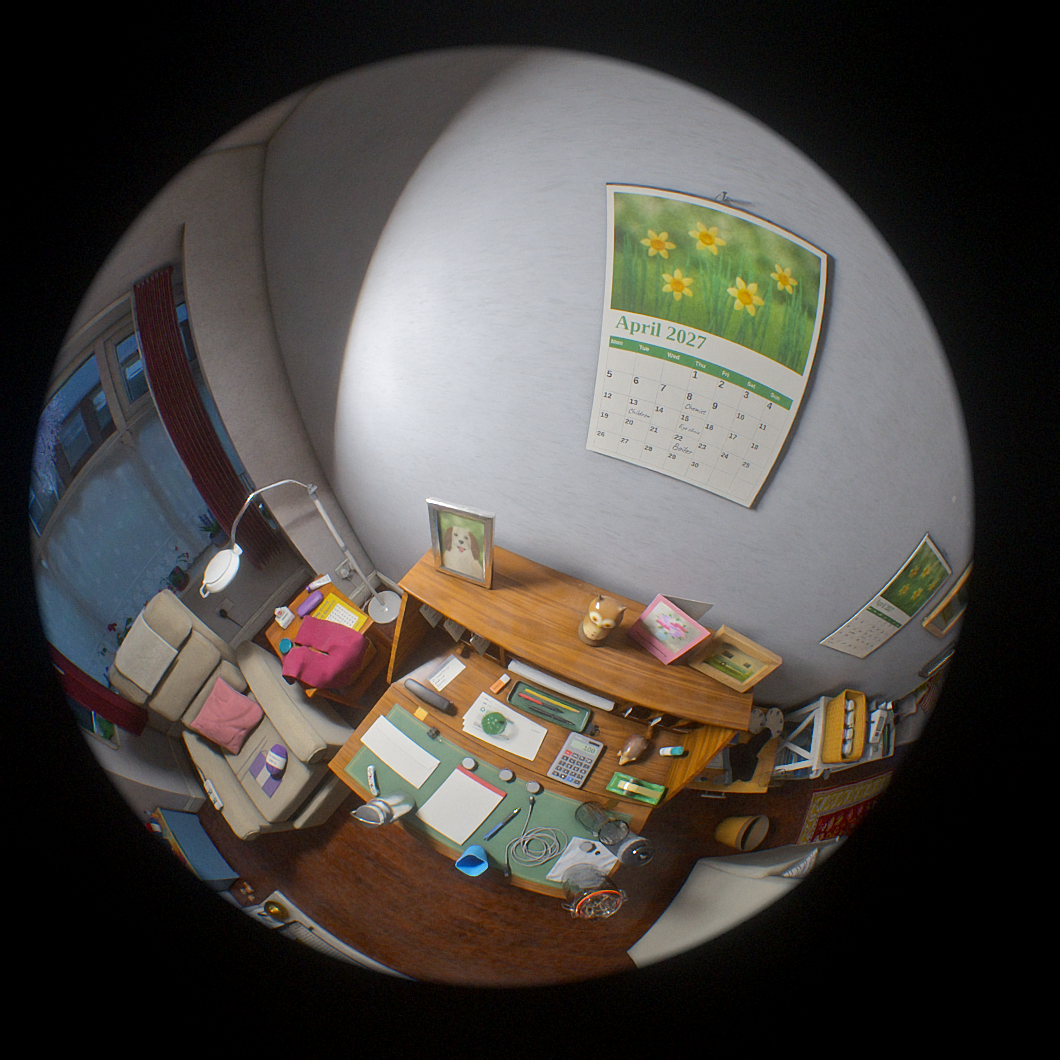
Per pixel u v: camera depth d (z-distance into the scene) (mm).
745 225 88
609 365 323
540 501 568
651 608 428
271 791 413
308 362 670
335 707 1126
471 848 304
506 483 586
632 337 280
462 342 415
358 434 771
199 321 344
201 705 458
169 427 532
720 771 436
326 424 848
